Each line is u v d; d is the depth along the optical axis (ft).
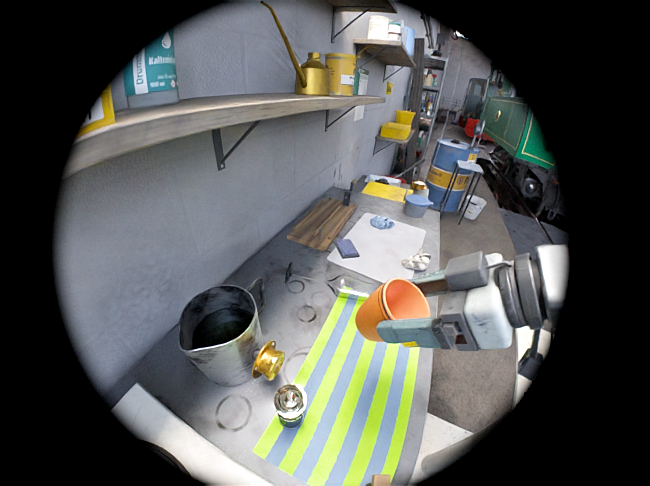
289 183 2.893
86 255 1.065
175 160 1.413
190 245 1.753
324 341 1.737
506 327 0.549
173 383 1.406
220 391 1.400
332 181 4.396
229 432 1.210
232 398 1.372
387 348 1.708
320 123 3.165
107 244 1.165
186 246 1.719
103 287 1.198
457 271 0.666
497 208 10.966
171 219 1.526
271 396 1.401
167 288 1.657
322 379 1.503
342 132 4.082
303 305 2.016
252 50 1.644
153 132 0.552
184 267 1.759
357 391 1.443
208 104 0.807
